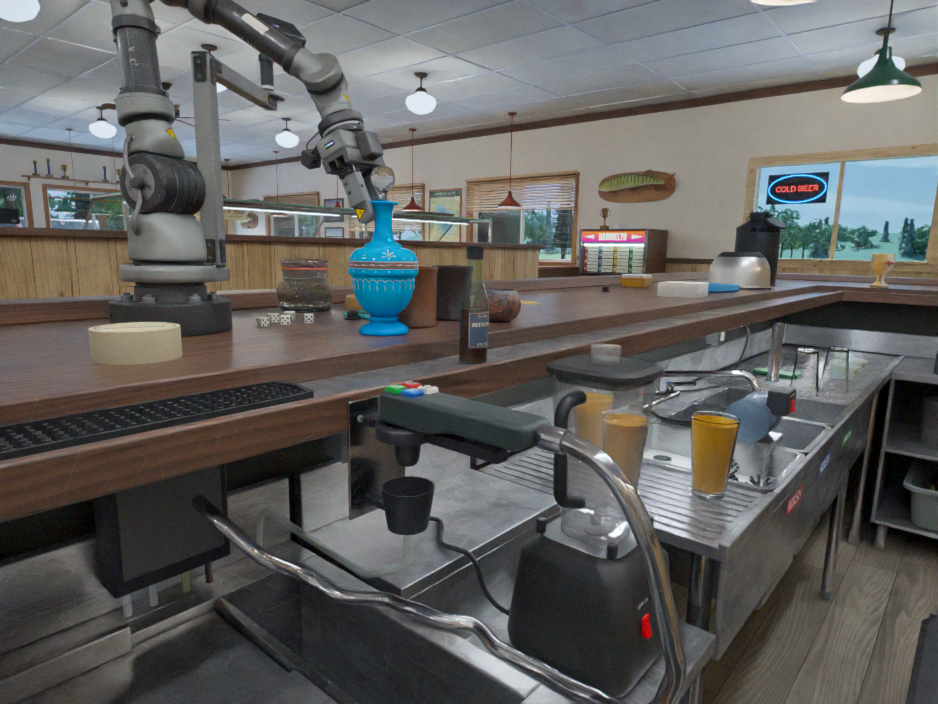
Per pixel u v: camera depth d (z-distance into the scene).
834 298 2.537
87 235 2.269
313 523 0.949
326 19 4.562
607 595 0.775
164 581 0.778
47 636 0.684
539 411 1.407
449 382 0.741
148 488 0.696
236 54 5.466
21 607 0.660
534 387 1.432
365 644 0.774
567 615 0.813
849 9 4.206
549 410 1.440
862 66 4.613
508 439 0.510
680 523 1.020
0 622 0.647
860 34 4.674
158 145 0.868
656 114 6.993
